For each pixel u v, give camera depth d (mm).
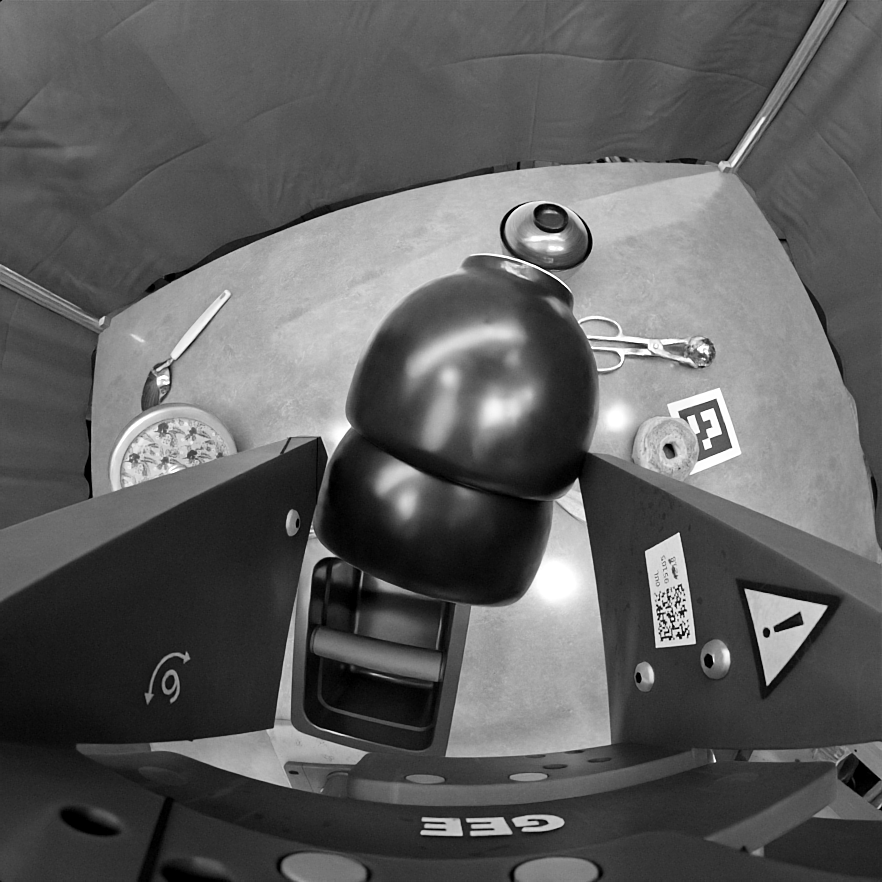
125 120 229
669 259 445
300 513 81
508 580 88
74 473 452
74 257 360
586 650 376
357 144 402
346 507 87
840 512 361
